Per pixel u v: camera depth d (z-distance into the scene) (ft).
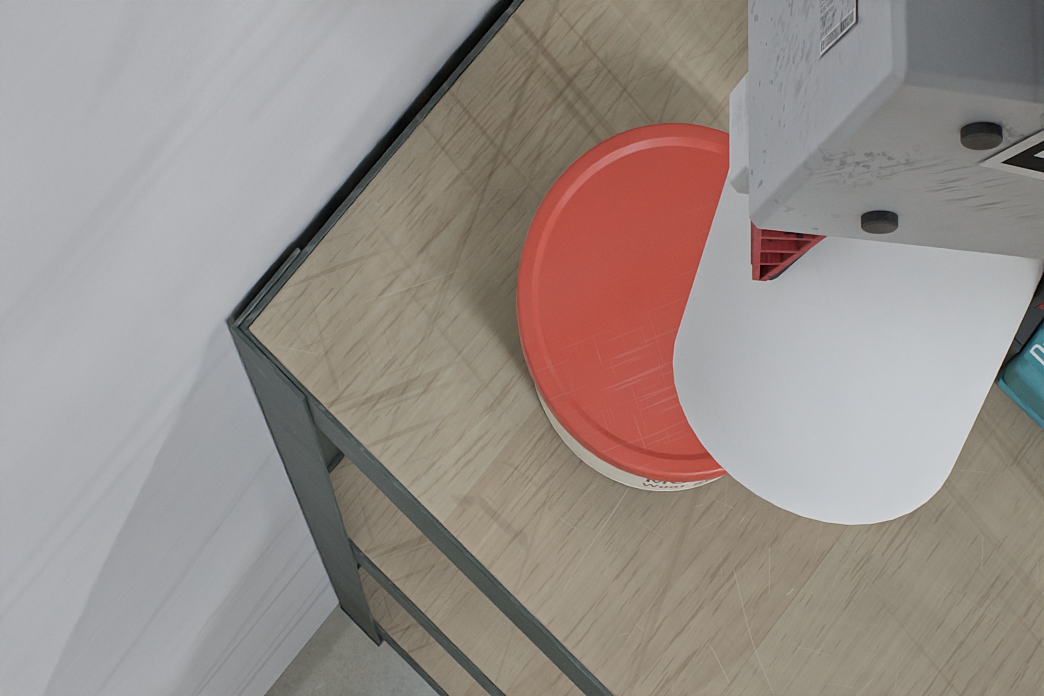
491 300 2.361
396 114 2.414
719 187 2.197
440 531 2.306
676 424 2.140
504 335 2.352
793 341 1.341
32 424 2.004
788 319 1.334
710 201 2.194
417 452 2.319
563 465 2.322
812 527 2.316
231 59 1.823
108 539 2.549
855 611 2.297
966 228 1.039
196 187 1.970
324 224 2.376
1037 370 2.277
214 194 2.031
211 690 3.977
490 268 2.369
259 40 1.853
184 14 1.660
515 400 2.336
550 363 2.147
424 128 2.403
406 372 2.339
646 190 2.194
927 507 2.326
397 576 3.340
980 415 2.351
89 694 3.041
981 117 0.889
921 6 0.861
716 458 1.444
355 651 4.681
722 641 2.285
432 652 4.360
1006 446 2.345
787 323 1.337
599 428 2.133
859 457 1.383
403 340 2.347
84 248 1.814
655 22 2.442
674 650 2.281
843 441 1.374
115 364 2.112
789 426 1.382
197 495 2.810
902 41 0.857
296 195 2.279
